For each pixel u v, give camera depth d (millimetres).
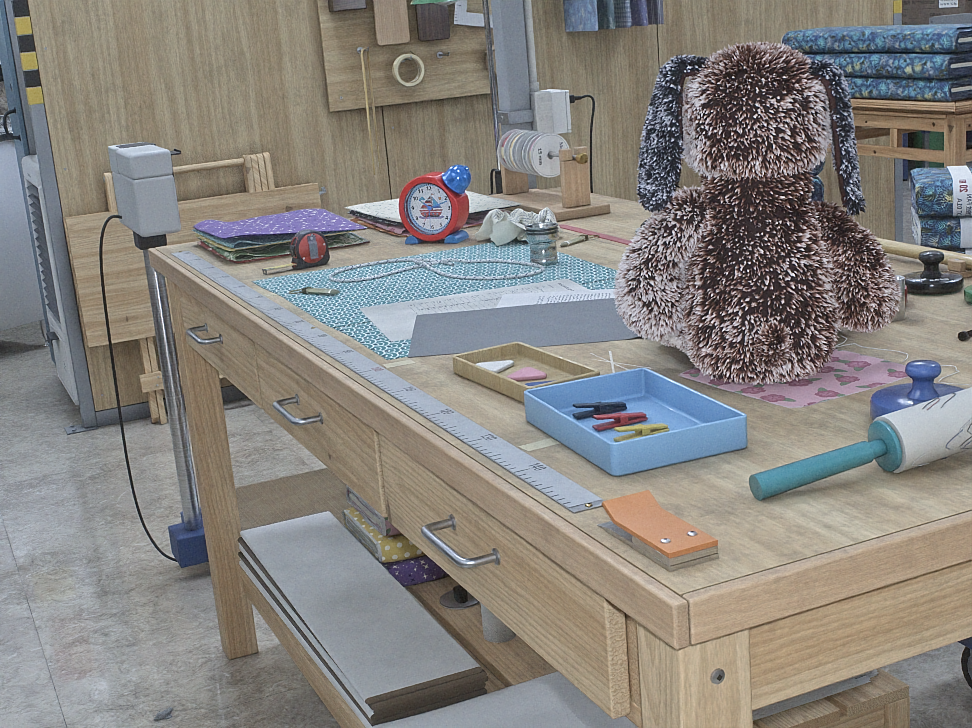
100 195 4094
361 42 4290
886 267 1320
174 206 2752
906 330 1485
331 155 4364
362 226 2327
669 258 1333
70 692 2547
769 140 1246
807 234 1294
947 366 1341
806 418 1224
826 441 1160
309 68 4275
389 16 4261
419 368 1504
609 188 4807
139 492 3612
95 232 4033
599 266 1964
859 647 1024
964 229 2718
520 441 1230
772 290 1294
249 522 3094
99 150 4066
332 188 4389
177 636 2743
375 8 4237
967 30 3893
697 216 1321
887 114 4214
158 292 2887
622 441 1113
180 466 2991
